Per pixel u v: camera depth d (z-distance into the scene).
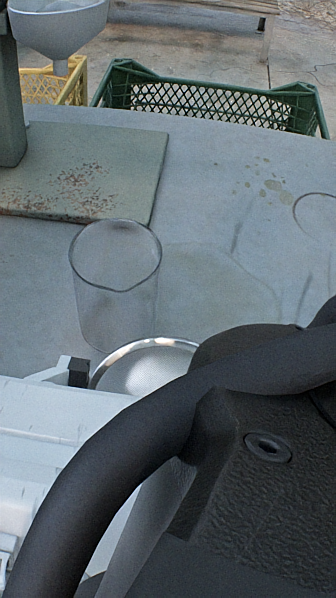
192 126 0.647
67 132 0.593
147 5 3.086
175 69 2.453
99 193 0.526
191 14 3.025
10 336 0.427
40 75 2.342
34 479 0.129
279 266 0.505
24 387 0.178
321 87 2.497
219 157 0.608
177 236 0.518
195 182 0.574
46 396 0.175
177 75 2.410
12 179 0.531
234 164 0.602
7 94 0.467
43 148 0.570
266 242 0.524
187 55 2.577
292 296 0.482
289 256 0.514
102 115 0.649
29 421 0.158
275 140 0.645
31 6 0.424
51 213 0.507
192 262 0.498
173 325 0.450
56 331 0.435
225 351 0.053
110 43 2.623
